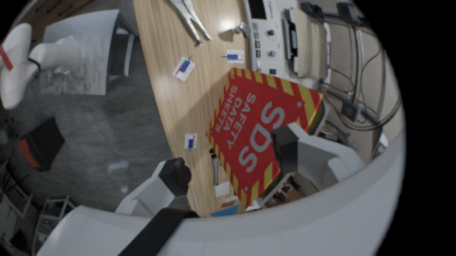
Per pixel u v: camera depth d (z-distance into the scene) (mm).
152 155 1424
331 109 467
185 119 444
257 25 258
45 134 756
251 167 251
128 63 768
